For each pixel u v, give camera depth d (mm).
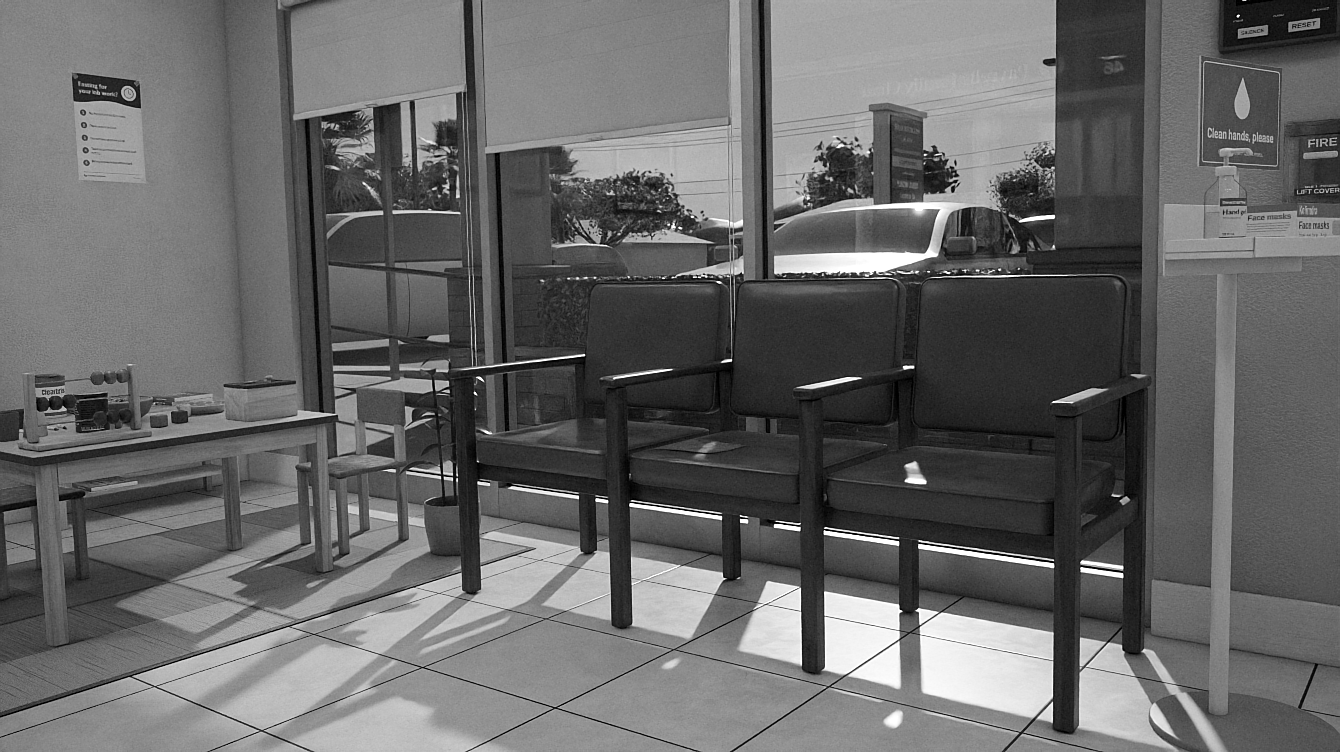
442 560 3527
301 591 3214
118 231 4555
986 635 2714
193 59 4794
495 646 2715
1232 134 2043
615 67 3598
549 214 7048
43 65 4297
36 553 3523
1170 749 2060
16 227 4237
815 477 2434
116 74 4527
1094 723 2184
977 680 2423
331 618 2968
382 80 4311
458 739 2177
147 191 4648
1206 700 2242
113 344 4553
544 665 2576
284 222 4752
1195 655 2545
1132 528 2530
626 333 3406
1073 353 2578
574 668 2552
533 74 3822
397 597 3149
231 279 4974
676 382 3272
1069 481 2090
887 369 2796
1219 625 2144
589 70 3667
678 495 2729
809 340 3012
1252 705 2210
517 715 2288
